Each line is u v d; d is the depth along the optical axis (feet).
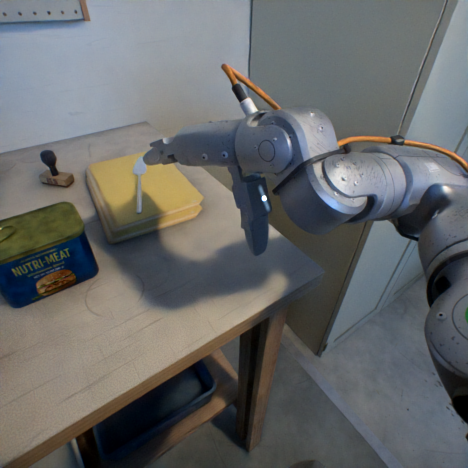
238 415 3.170
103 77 2.561
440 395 3.925
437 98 2.190
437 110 2.292
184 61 2.874
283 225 3.804
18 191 2.028
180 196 1.848
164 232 1.752
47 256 1.283
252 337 2.062
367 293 3.922
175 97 3.014
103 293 1.423
